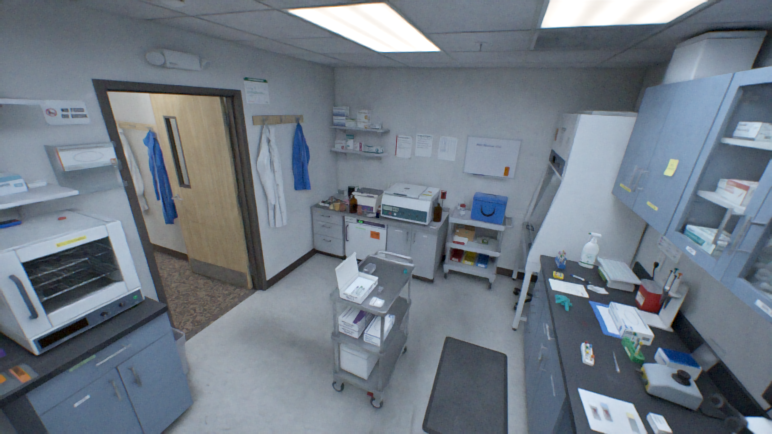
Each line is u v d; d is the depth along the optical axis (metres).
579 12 1.256
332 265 3.728
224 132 2.560
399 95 3.470
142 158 3.341
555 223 2.320
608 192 2.116
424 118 3.448
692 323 1.502
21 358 1.233
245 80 2.501
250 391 2.078
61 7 1.448
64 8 1.458
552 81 2.865
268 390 2.091
